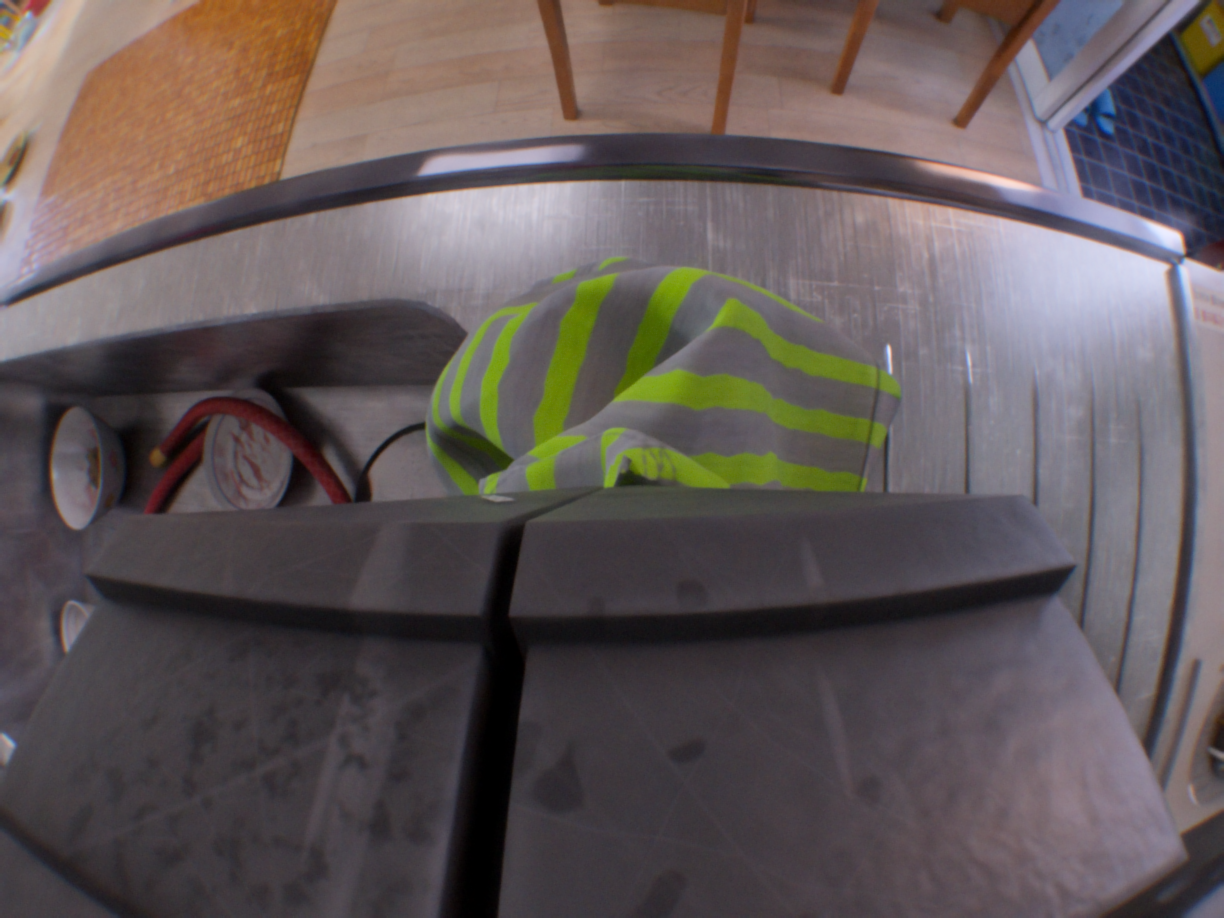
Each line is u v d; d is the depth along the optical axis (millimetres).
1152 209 938
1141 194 943
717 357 131
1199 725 184
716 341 130
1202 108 902
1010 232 192
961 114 969
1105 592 181
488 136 1103
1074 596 183
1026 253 191
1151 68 931
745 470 144
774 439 171
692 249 204
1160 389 181
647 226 206
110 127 1277
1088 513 184
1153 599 177
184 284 228
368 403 411
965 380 192
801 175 197
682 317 142
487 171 208
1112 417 184
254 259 224
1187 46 852
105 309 236
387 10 1158
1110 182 956
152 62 1273
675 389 130
